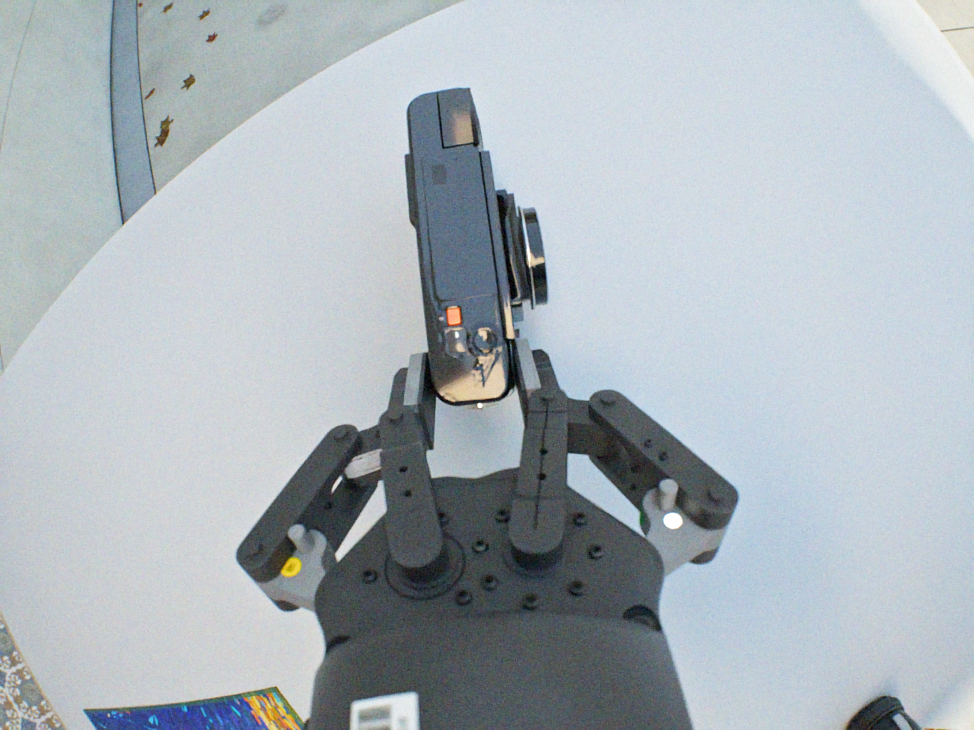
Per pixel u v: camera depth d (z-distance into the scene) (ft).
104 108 3.611
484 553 0.323
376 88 0.812
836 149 0.721
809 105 0.729
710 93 0.751
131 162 3.687
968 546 0.650
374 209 0.802
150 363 0.842
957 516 0.661
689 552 0.328
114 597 0.846
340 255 0.805
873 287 0.709
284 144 0.827
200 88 3.629
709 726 0.708
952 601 0.646
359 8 3.485
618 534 0.321
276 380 0.810
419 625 0.199
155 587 0.831
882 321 0.705
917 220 0.696
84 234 2.966
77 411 0.867
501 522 0.346
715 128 0.749
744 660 0.710
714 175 0.747
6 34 1.773
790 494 0.717
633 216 0.760
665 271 0.752
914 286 0.696
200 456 0.823
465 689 0.164
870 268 0.710
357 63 0.820
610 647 0.190
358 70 0.818
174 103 3.660
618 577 0.289
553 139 0.777
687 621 0.726
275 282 0.816
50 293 2.404
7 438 0.910
